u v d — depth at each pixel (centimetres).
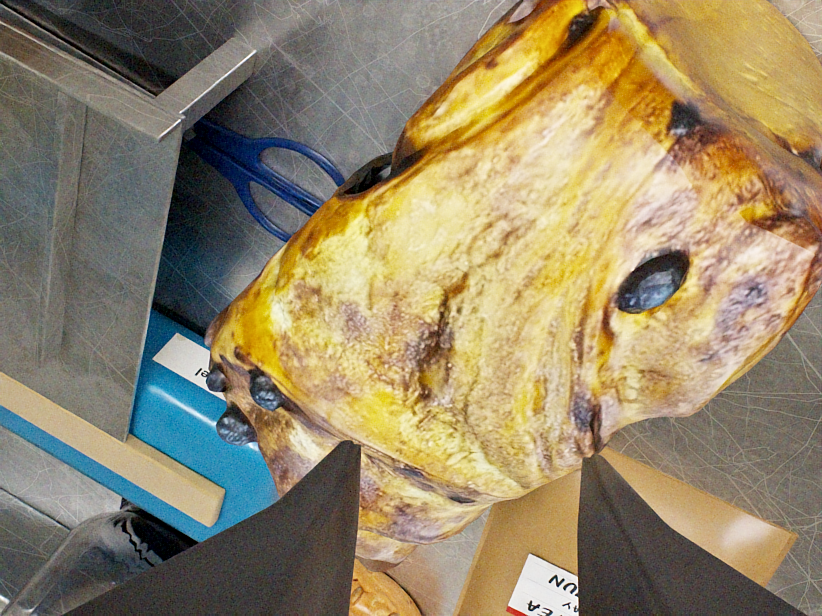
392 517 37.0
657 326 29.7
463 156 29.3
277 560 12.1
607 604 13.7
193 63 48.2
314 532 13.0
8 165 46.8
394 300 31.4
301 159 48.7
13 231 49.0
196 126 49.5
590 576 14.9
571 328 29.8
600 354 30.1
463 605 60.7
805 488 47.5
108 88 41.7
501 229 29.6
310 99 46.8
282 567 11.9
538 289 29.6
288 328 34.6
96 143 44.1
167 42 48.2
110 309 49.3
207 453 53.5
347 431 34.2
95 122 43.5
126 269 47.4
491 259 29.9
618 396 31.2
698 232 28.6
